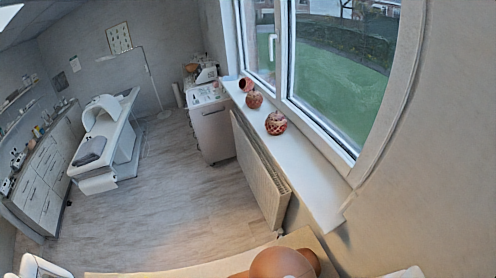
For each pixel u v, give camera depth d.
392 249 0.248
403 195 0.236
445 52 0.098
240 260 0.549
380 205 0.306
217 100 1.426
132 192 1.665
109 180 1.211
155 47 2.414
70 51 1.701
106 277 0.413
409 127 0.212
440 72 0.121
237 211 1.467
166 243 1.219
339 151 0.564
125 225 1.326
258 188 1.194
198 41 2.627
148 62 2.515
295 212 0.878
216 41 1.633
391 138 0.339
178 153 2.141
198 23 2.433
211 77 1.819
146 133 2.570
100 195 1.602
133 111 2.910
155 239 1.242
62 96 1.977
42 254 0.656
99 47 1.967
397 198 0.253
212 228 1.345
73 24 1.466
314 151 0.712
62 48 1.573
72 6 1.182
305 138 0.783
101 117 1.776
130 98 2.096
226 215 1.442
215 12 1.319
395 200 0.259
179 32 2.417
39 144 1.123
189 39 2.551
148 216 1.433
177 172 1.888
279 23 0.651
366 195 0.356
